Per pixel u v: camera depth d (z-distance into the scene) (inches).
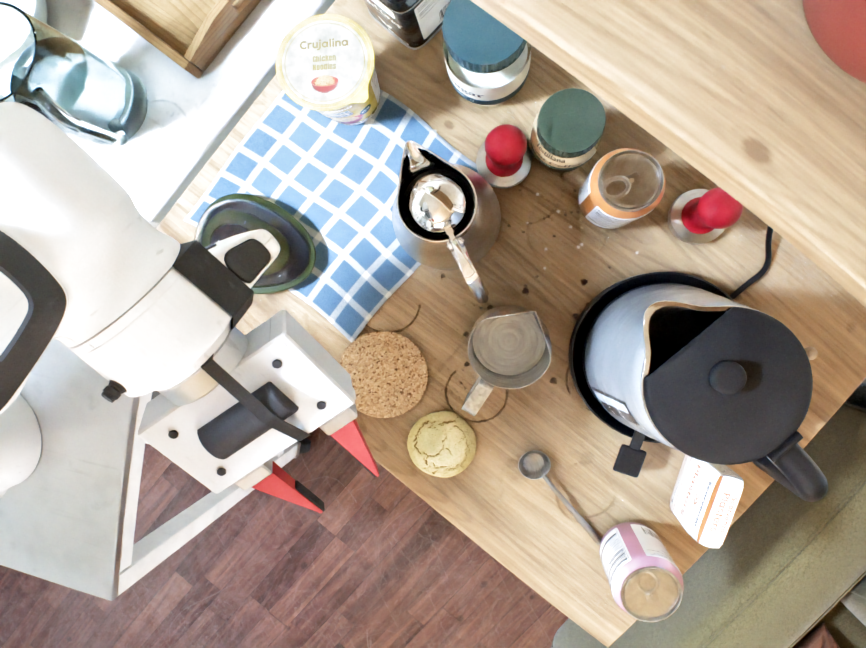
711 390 17.41
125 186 29.33
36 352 12.02
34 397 31.14
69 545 31.36
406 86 26.73
